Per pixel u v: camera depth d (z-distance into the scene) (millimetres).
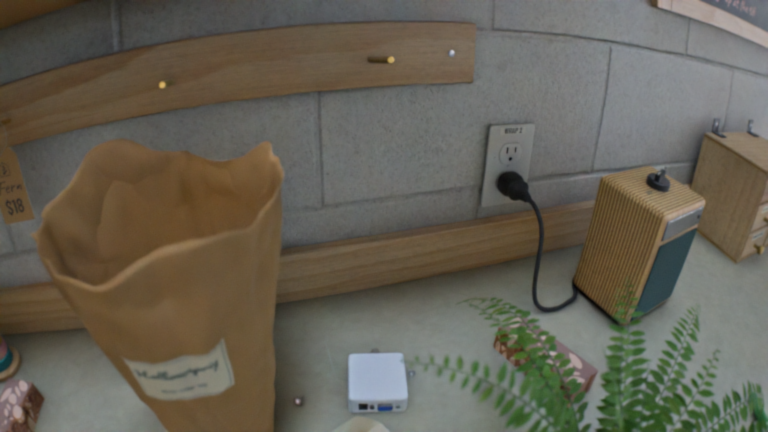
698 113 664
